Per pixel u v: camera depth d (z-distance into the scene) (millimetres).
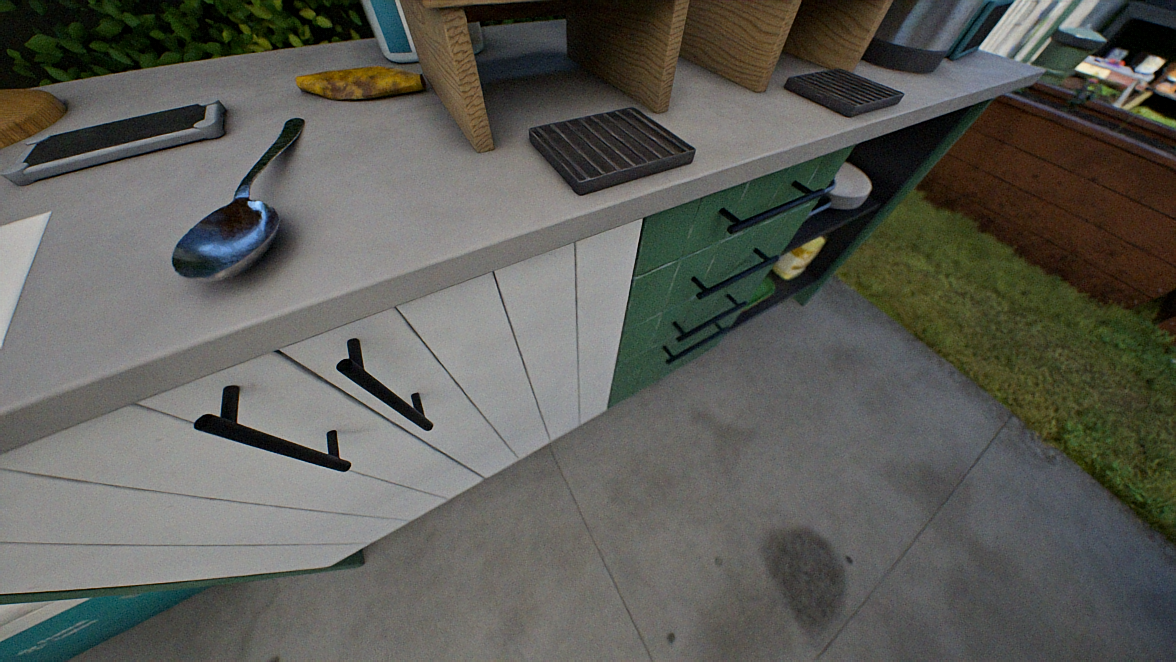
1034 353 1263
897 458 1001
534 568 803
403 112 351
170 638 683
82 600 507
